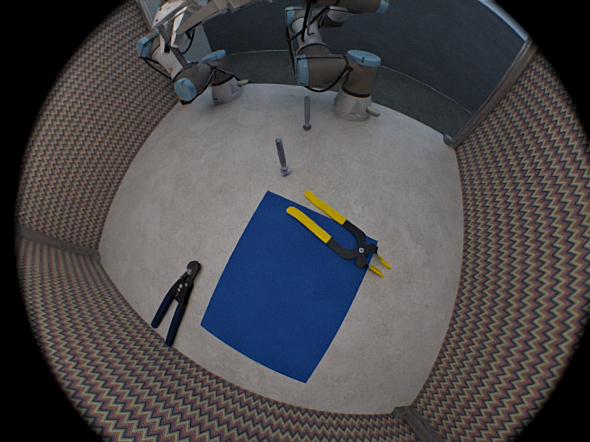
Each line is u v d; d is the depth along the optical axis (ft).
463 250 1.085
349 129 1.379
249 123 1.408
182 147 1.365
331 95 1.536
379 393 0.810
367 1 0.292
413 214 1.169
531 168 0.358
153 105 1.273
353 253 1.024
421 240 1.117
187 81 0.879
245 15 4.316
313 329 0.962
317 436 0.496
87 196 0.771
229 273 1.048
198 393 0.568
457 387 0.479
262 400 0.764
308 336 0.949
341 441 0.452
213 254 1.089
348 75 0.933
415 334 0.936
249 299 1.008
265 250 1.090
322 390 0.840
